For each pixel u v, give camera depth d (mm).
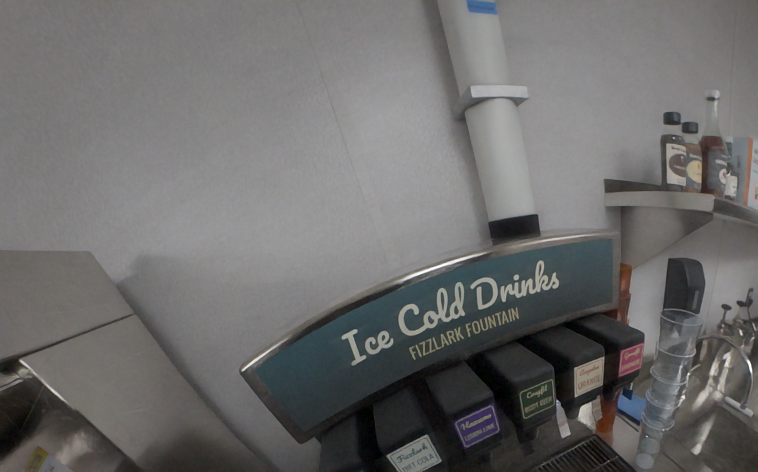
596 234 297
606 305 395
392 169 268
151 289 158
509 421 542
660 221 408
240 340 329
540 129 282
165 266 156
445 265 259
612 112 264
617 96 231
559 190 400
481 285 295
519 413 353
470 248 311
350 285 386
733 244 660
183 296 209
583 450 721
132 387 144
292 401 273
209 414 309
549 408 370
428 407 433
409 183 299
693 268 599
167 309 199
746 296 923
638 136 317
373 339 281
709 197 253
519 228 366
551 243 287
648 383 917
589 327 386
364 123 183
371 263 377
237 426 421
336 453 294
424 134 237
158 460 182
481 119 208
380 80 132
